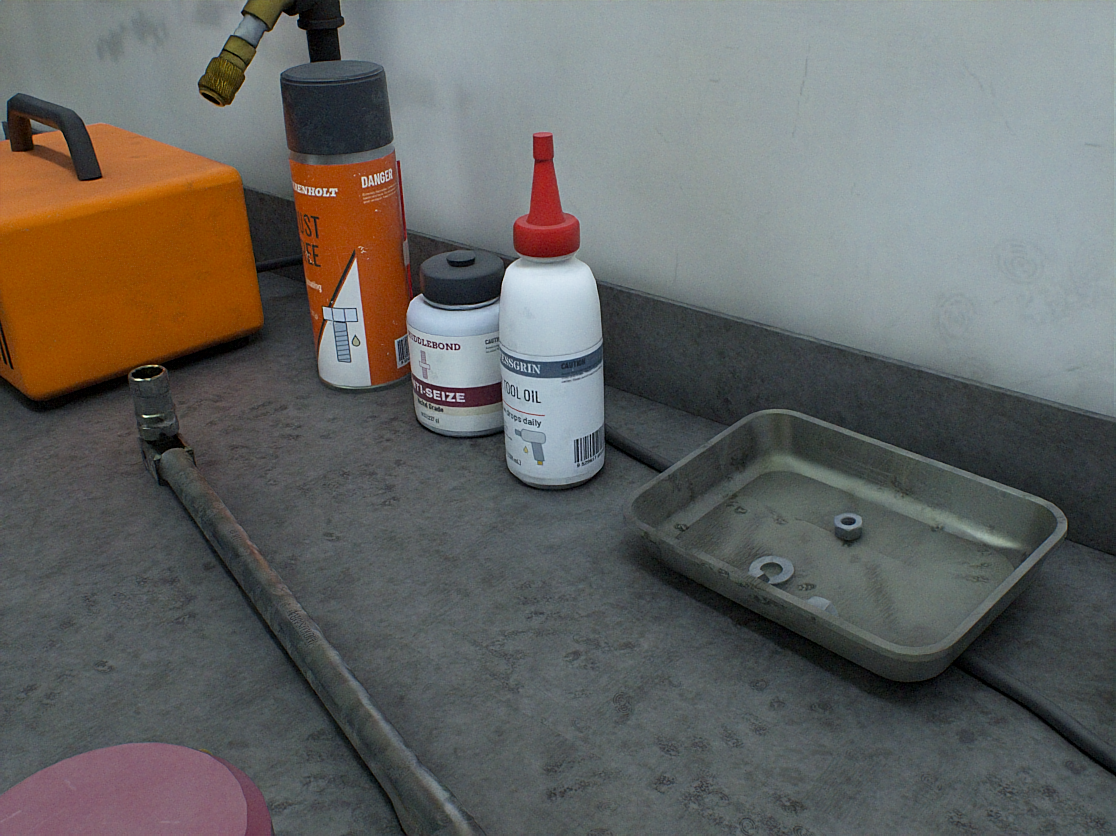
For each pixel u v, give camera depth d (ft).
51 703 1.615
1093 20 1.639
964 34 1.765
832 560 1.797
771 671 1.626
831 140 1.978
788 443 2.038
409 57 2.598
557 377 1.975
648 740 1.511
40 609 1.816
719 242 2.213
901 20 1.822
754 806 1.404
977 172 1.829
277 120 3.015
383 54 2.652
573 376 1.983
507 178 2.530
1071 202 1.750
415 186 2.744
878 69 1.877
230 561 1.834
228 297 2.627
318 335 2.465
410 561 1.902
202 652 1.706
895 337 2.033
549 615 1.759
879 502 1.906
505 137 2.489
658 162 2.240
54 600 1.836
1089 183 1.722
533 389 1.991
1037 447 1.869
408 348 2.513
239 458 2.239
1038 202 1.783
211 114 3.209
